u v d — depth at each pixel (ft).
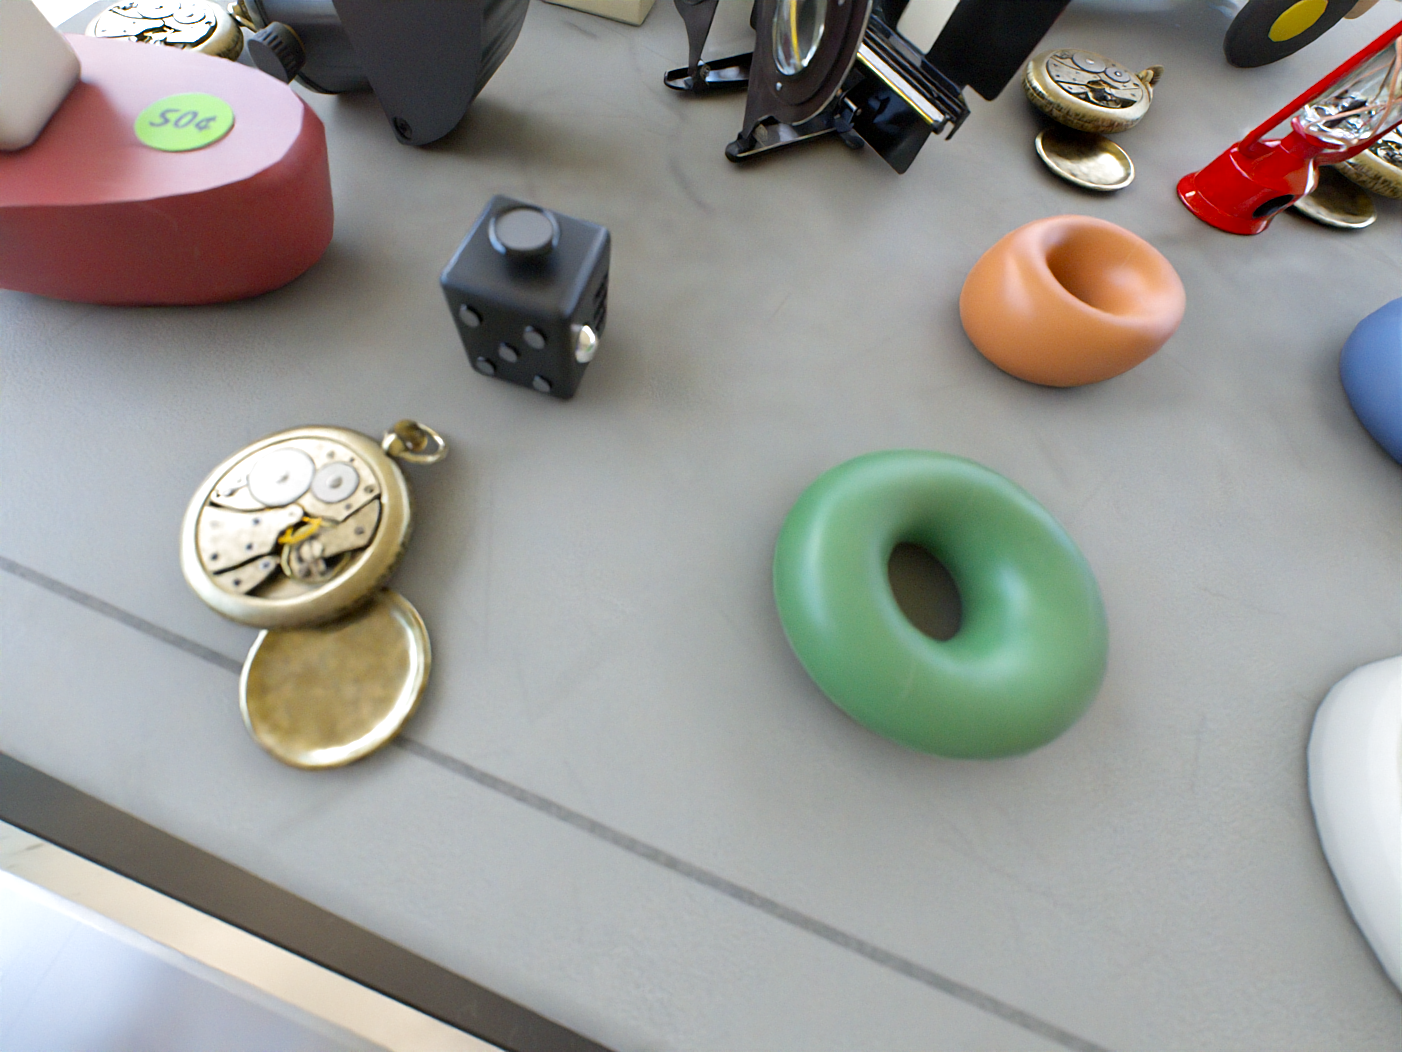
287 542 0.313
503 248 0.300
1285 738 0.341
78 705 0.303
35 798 0.457
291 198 0.347
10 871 0.361
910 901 0.291
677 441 0.401
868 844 0.301
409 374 0.410
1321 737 0.331
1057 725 0.266
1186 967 0.287
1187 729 0.339
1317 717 0.342
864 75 0.537
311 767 0.289
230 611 0.295
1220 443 0.434
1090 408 0.440
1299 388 0.465
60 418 0.375
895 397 0.432
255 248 0.365
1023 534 0.305
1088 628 0.281
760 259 0.486
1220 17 0.739
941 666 0.270
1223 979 0.286
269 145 0.334
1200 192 0.547
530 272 0.315
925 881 0.295
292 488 0.323
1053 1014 0.275
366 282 0.444
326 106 0.534
